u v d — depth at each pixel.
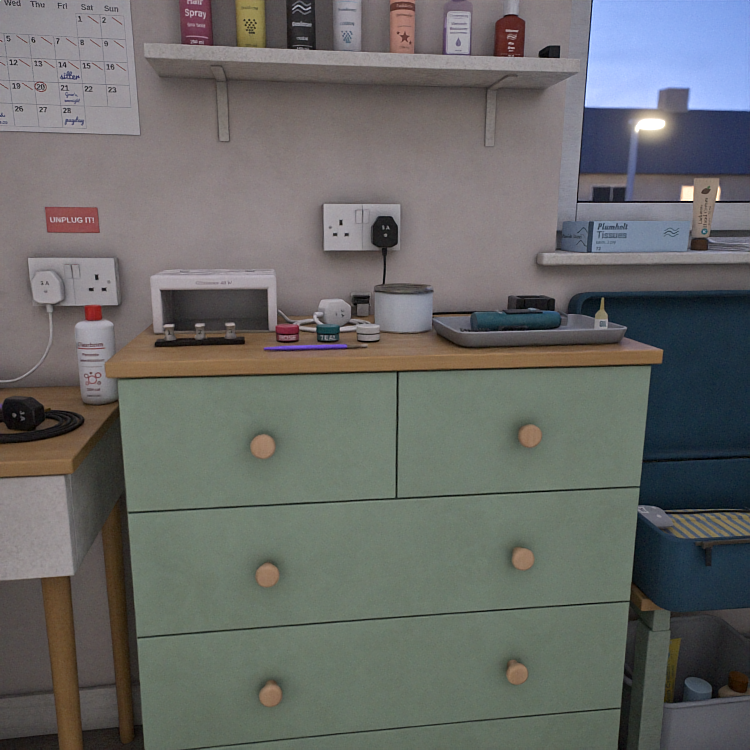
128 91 1.235
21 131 1.226
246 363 0.925
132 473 0.943
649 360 1.005
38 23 1.194
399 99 1.301
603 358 0.994
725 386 1.479
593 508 1.053
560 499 1.042
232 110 1.266
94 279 1.265
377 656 1.058
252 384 0.939
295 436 0.963
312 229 1.332
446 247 1.375
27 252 1.272
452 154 1.337
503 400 0.994
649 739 1.224
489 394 0.989
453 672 1.082
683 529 1.338
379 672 1.064
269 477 0.971
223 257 1.321
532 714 1.119
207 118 1.263
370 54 1.137
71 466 0.924
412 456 0.994
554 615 1.085
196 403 0.934
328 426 0.967
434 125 1.320
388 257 1.364
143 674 1.011
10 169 1.238
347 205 1.298
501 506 1.031
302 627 1.030
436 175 1.341
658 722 1.219
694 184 1.483
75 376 1.332
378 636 1.050
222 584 0.997
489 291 1.407
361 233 1.313
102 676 1.476
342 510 0.997
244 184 1.297
